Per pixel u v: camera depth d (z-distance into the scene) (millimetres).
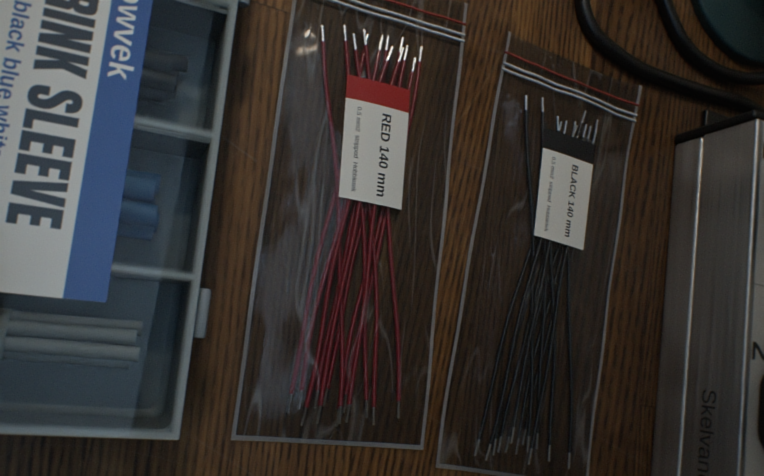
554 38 285
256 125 232
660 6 307
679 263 289
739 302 258
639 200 295
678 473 269
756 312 257
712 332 267
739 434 248
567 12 290
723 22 318
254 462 220
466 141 264
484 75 270
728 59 325
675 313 286
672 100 308
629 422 281
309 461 227
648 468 282
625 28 302
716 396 260
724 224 272
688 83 305
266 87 234
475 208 262
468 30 269
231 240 225
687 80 306
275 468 223
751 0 319
